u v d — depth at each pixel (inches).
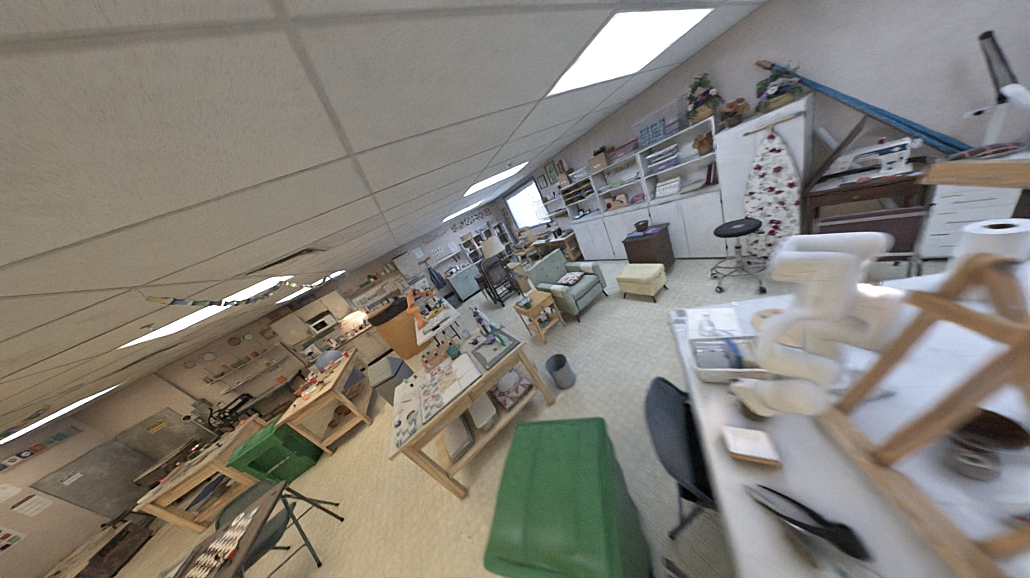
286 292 131.22
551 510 28.71
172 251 35.15
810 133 70.57
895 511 19.26
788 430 27.18
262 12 15.03
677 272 114.61
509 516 30.38
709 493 30.03
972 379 15.02
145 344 77.28
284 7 15.31
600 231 157.46
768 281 82.04
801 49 66.53
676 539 40.39
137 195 22.86
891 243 48.13
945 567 16.32
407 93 29.74
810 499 22.04
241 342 178.66
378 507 75.07
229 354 175.66
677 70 90.57
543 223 229.54
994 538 14.63
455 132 48.61
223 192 29.19
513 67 36.13
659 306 98.78
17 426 68.16
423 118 37.26
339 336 213.34
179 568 52.86
